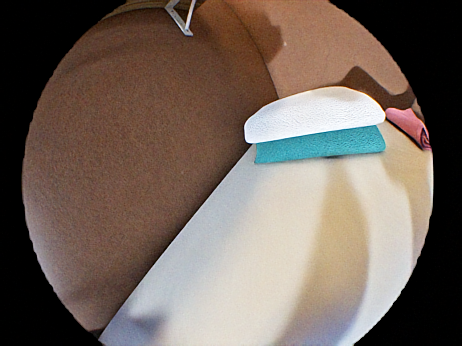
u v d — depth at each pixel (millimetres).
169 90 142
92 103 69
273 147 175
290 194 119
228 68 236
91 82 57
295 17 162
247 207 136
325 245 65
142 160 128
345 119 82
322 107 103
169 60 129
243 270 81
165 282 96
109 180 99
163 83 133
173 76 142
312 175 122
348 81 268
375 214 52
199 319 57
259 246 92
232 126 255
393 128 74
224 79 228
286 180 138
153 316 62
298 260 68
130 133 113
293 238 83
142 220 128
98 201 89
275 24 240
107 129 91
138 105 114
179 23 108
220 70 216
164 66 126
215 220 143
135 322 53
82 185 74
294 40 271
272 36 302
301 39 250
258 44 365
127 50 74
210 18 162
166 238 152
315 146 130
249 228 112
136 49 84
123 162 110
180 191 170
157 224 143
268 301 55
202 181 201
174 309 68
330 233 69
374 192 62
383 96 170
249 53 319
